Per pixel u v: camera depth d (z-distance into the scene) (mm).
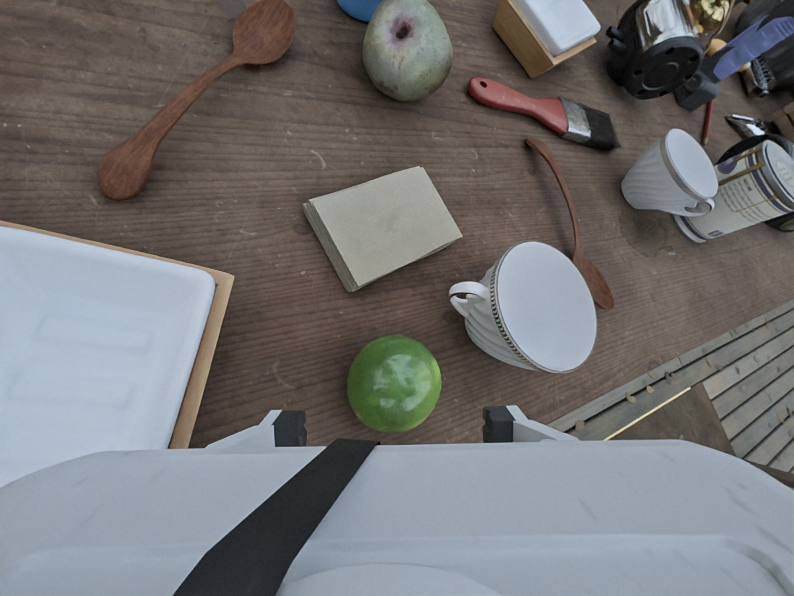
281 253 230
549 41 379
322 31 303
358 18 319
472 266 295
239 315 208
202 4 261
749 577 65
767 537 71
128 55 226
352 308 240
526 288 276
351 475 82
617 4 607
